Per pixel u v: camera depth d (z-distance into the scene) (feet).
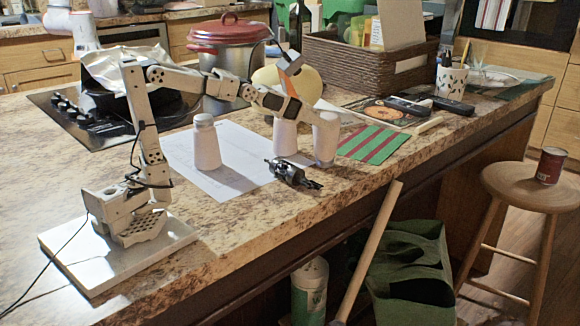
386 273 3.045
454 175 6.127
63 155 2.966
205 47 3.929
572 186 4.572
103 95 3.495
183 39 9.740
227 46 3.992
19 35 7.464
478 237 4.861
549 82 4.703
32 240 2.113
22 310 1.709
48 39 7.866
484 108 3.863
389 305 2.823
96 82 3.967
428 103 3.775
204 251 2.043
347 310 3.032
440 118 3.498
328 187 2.588
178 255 2.015
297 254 2.631
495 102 4.012
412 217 6.020
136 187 2.053
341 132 3.352
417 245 3.244
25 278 1.872
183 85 1.864
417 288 3.958
